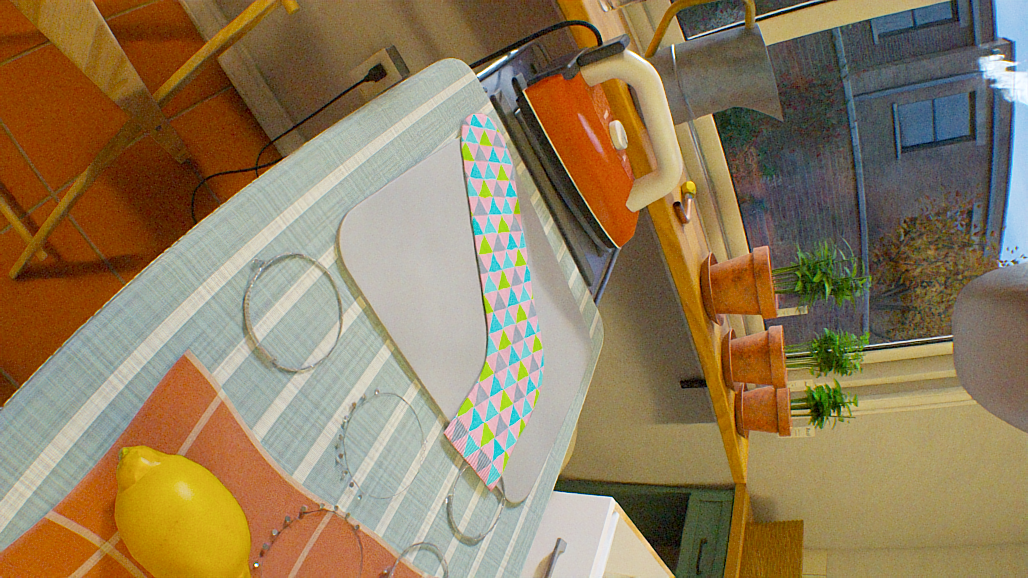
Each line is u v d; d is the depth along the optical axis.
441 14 0.762
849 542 1.426
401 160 0.314
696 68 0.527
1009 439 0.824
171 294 0.180
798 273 0.666
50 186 0.672
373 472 0.260
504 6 0.714
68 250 0.699
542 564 0.635
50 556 0.117
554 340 0.446
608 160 0.488
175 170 0.905
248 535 0.159
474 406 0.334
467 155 0.368
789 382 0.809
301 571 0.208
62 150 0.691
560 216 0.518
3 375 0.572
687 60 0.532
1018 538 1.037
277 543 0.201
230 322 0.203
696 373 1.133
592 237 0.576
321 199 0.256
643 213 0.892
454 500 0.311
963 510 1.063
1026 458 0.831
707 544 1.302
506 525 0.354
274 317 0.224
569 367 0.464
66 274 0.693
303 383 0.232
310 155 0.253
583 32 0.523
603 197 0.519
